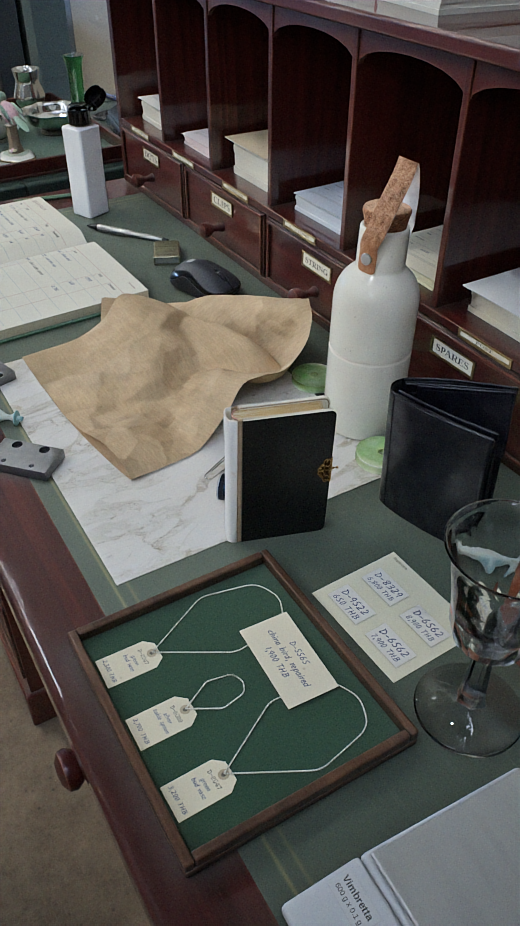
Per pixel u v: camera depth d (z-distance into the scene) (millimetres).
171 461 743
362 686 542
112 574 633
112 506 697
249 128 1073
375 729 515
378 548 656
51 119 1537
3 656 1492
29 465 728
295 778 488
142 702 532
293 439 599
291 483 629
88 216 1225
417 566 640
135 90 1279
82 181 1192
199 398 799
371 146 810
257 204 991
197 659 560
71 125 1150
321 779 478
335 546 658
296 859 456
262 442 594
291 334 855
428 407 606
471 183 695
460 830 441
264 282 1042
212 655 563
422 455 623
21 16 3016
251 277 1061
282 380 858
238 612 594
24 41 3098
